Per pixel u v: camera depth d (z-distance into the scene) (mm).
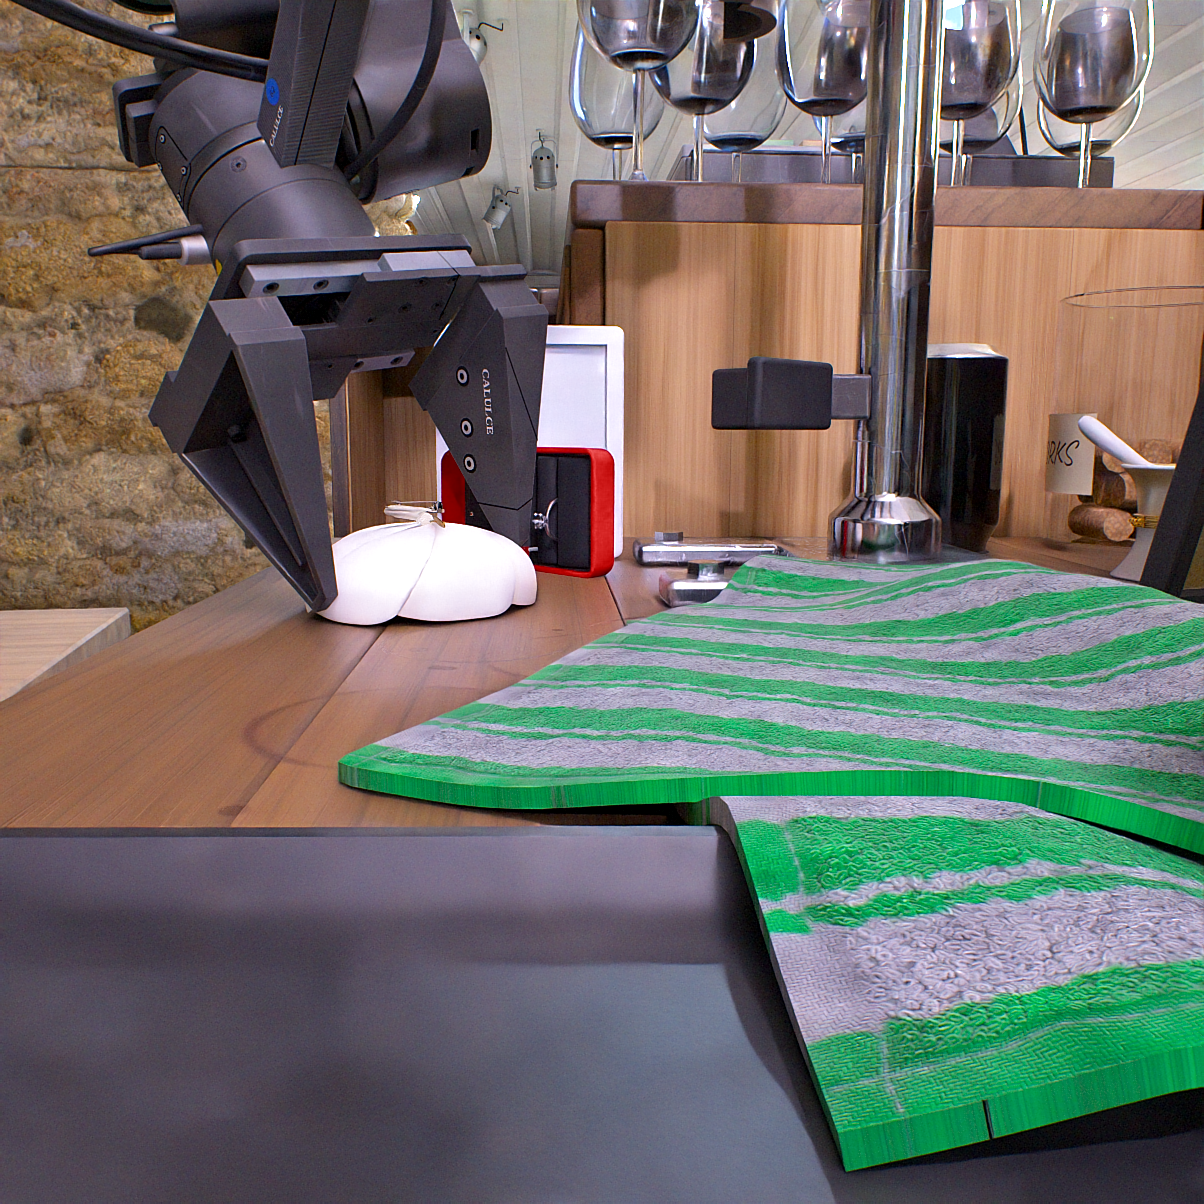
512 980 131
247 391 349
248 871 151
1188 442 390
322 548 377
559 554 526
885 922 126
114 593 2569
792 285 697
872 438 492
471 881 150
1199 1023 99
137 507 2541
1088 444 606
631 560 587
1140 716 229
